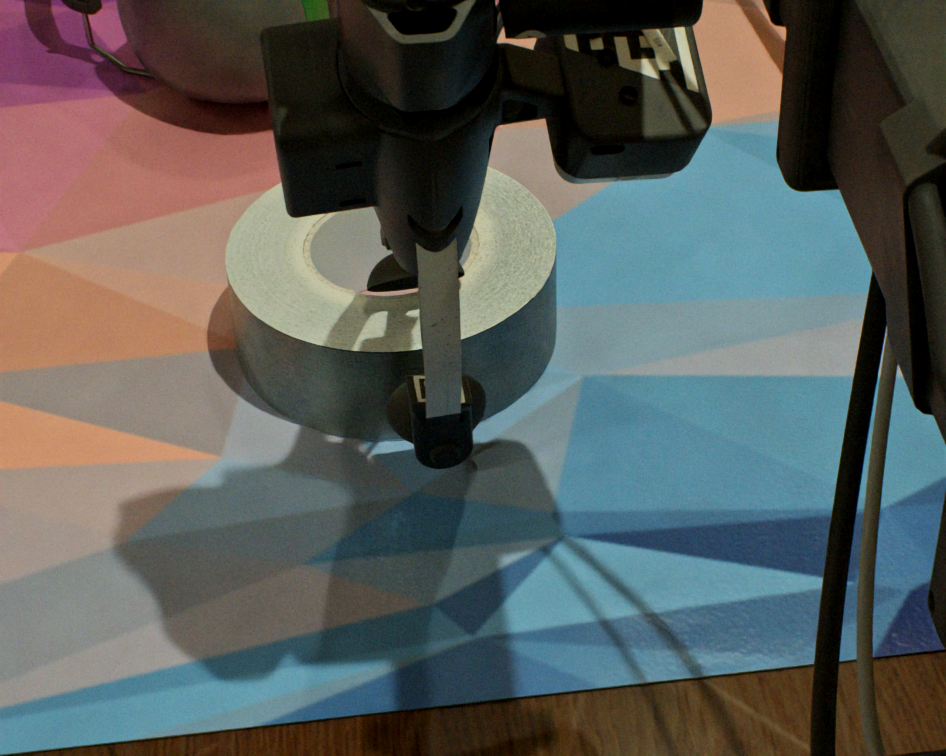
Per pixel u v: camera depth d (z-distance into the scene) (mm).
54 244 889
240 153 943
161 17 924
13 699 679
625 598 707
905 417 780
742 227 884
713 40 1013
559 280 857
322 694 676
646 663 683
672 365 809
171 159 941
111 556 732
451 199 583
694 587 711
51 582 722
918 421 778
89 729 667
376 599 711
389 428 773
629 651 688
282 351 767
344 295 777
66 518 749
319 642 695
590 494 750
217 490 758
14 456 777
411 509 747
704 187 909
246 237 809
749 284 850
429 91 520
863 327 391
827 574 380
